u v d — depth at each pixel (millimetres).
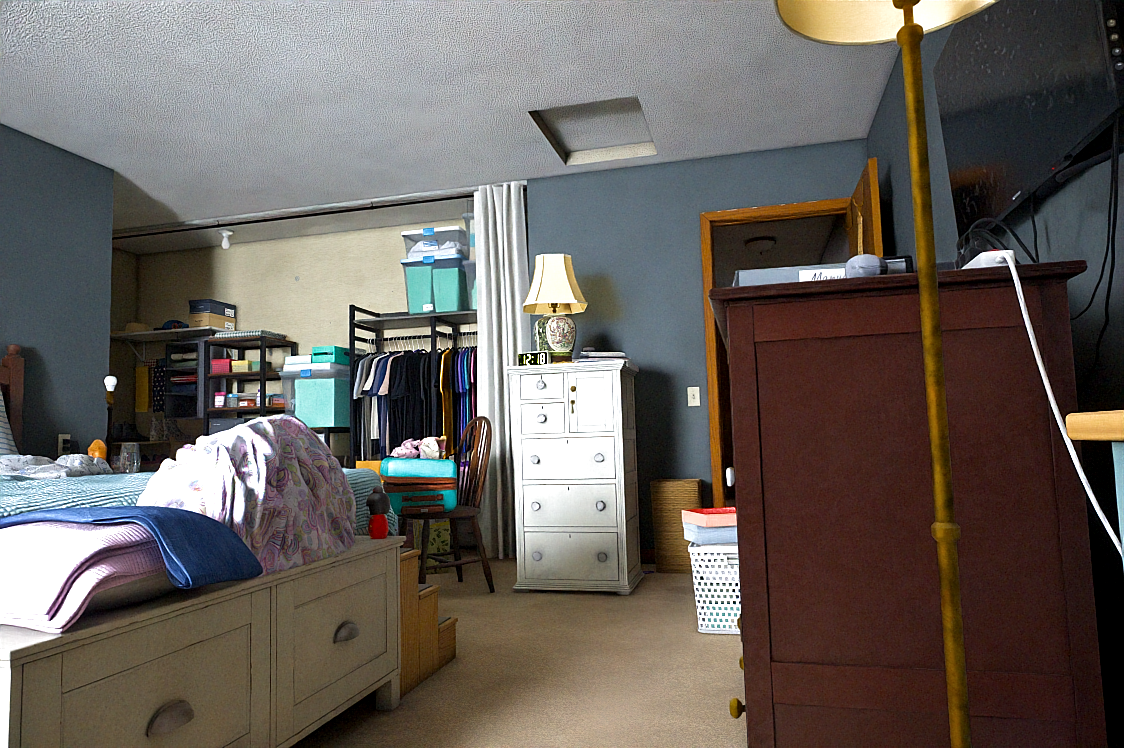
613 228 4584
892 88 3459
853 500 1265
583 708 2047
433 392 4995
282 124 3844
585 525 3597
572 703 2089
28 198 3862
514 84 3485
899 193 3422
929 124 2819
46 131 3846
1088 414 619
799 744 1258
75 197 4134
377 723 1981
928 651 1218
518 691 2202
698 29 3059
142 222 5417
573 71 3378
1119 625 1511
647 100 3690
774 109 3834
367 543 2022
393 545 2103
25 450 3778
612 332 4535
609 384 3619
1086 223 1566
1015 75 1653
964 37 1950
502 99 3634
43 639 1073
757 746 1269
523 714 2015
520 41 3111
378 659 2008
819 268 1358
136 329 5918
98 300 4247
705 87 3570
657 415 4426
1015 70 1650
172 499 1538
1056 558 1181
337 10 2853
